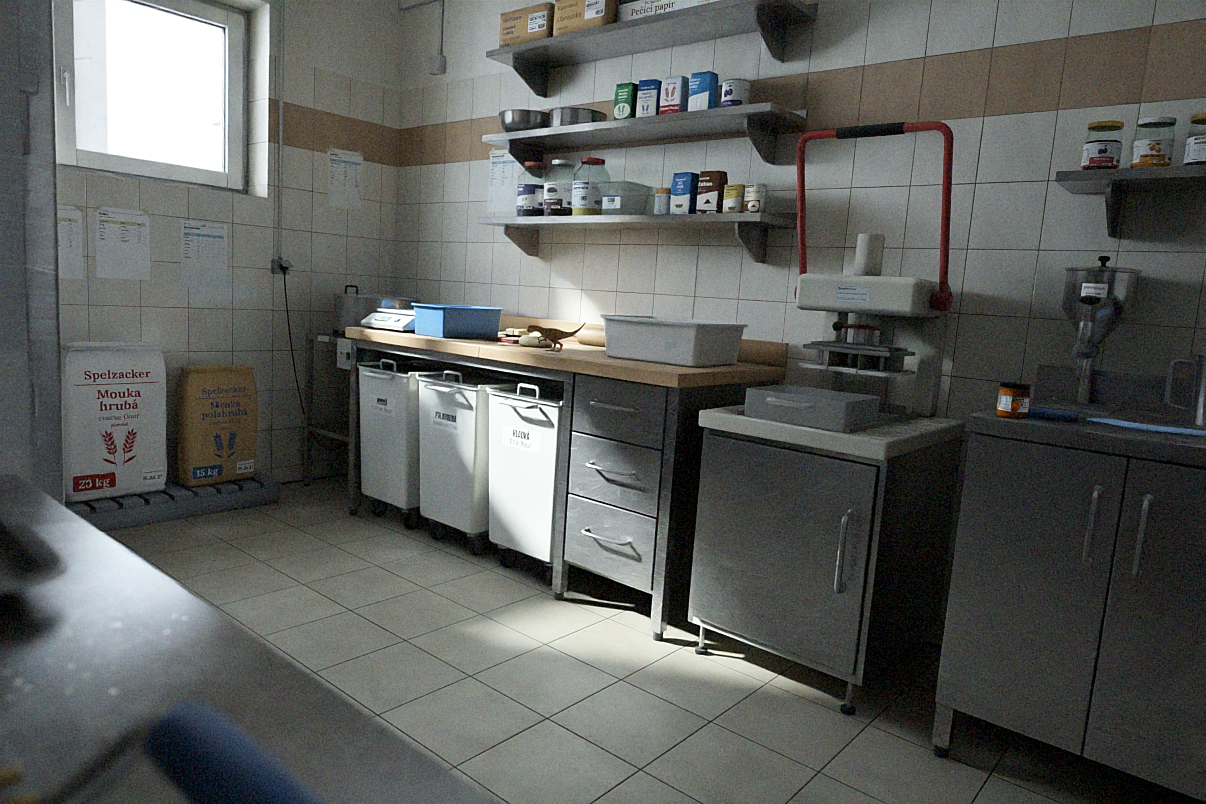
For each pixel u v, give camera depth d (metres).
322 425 4.080
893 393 2.680
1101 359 2.285
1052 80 2.322
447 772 0.366
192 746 0.260
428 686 2.159
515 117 3.406
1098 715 1.727
